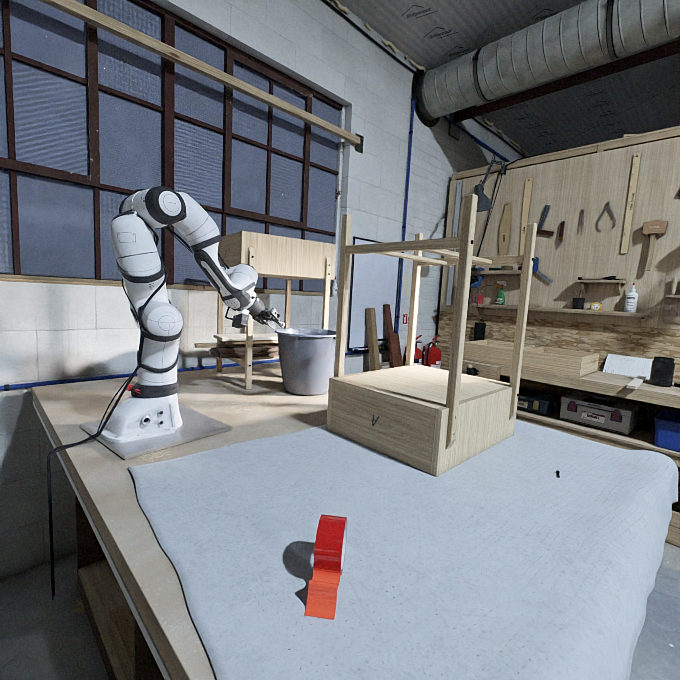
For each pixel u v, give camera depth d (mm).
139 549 646
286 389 1690
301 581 590
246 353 1699
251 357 1705
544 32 2547
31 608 1558
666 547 2189
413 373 1381
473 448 1091
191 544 659
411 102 3269
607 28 2316
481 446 1127
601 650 507
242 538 684
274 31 2305
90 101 1770
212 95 2190
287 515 762
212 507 776
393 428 1053
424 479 946
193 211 1188
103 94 1831
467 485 927
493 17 2922
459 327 933
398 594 574
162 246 2092
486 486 927
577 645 502
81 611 1555
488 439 1157
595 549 694
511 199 3330
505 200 3367
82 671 1317
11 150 1615
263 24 2250
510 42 2712
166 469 923
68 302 1753
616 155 2781
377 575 611
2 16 1562
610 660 504
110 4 1808
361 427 1142
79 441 1040
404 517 777
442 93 3141
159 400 1126
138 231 1050
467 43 3124
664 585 1884
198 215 1201
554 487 940
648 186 2658
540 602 570
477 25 2970
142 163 1982
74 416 1260
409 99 3246
